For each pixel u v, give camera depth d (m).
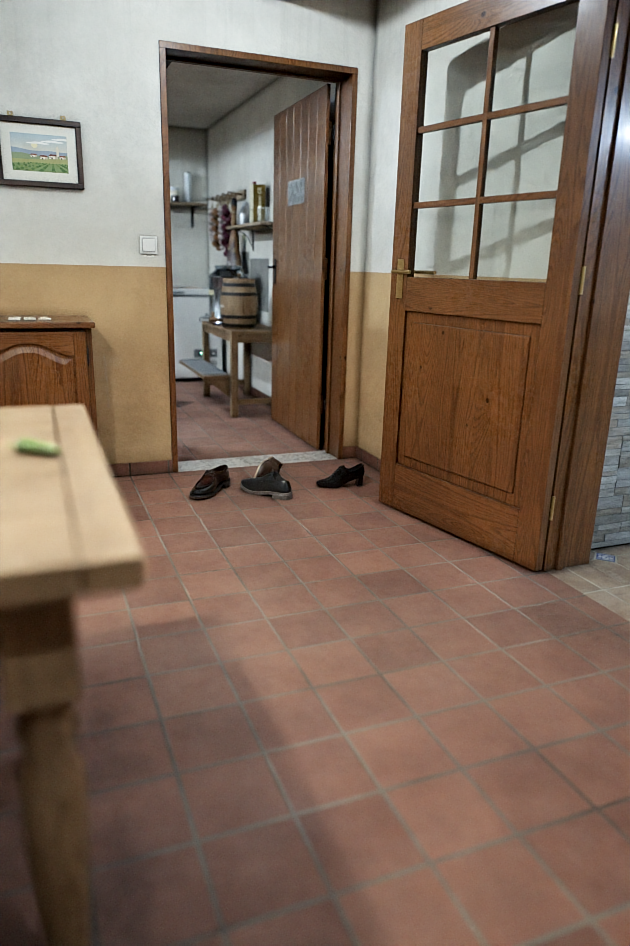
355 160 3.600
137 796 1.450
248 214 5.304
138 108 3.166
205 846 1.331
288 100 4.622
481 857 1.323
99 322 3.356
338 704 1.773
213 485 3.331
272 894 1.233
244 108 5.511
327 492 3.437
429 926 1.181
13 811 1.402
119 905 1.204
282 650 2.015
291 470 3.790
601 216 2.257
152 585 2.398
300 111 4.029
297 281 4.295
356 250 3.736
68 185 3.130
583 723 1.725
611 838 1.375
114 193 3.226
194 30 3.163
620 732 1.694
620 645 2.092
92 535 0.820
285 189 4.371
